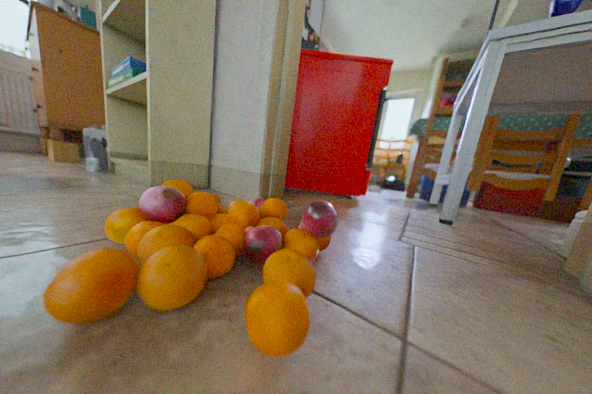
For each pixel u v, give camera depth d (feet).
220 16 2.836
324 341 0.613
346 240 1.565
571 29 1.985
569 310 0.959
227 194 2.938
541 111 3.696
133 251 0.902
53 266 0.809
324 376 0.509
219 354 0.532
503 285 1.133
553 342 0.731
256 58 2.502
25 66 5.509
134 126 3.794
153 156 2.496
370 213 2.848
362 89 3.717
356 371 0.532
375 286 0.958
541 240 2.466
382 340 0.644
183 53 2.530
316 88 3.756
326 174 4.042
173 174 2.741
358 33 9.815
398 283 1.012
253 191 2.668
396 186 9.190
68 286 0.501
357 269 1.107
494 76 2.321
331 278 0.980
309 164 4.032
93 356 0.488
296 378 0.496
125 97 3.447
